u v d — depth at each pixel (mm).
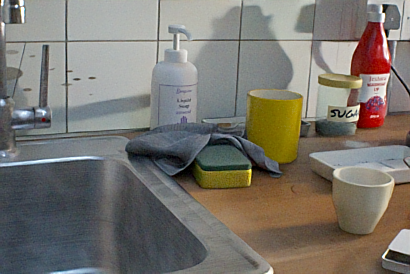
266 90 923
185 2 1001
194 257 630
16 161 824
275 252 598
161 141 863
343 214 644
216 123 958
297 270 562
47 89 858
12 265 843
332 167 793
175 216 677
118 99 997
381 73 1085
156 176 793
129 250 827
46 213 849
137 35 982
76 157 855
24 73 925
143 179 782
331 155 861
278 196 749
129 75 994
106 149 899
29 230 844
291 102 853
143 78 1005
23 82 928
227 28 1044
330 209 714
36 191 838
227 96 1077
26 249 847
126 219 839
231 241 610
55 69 943
